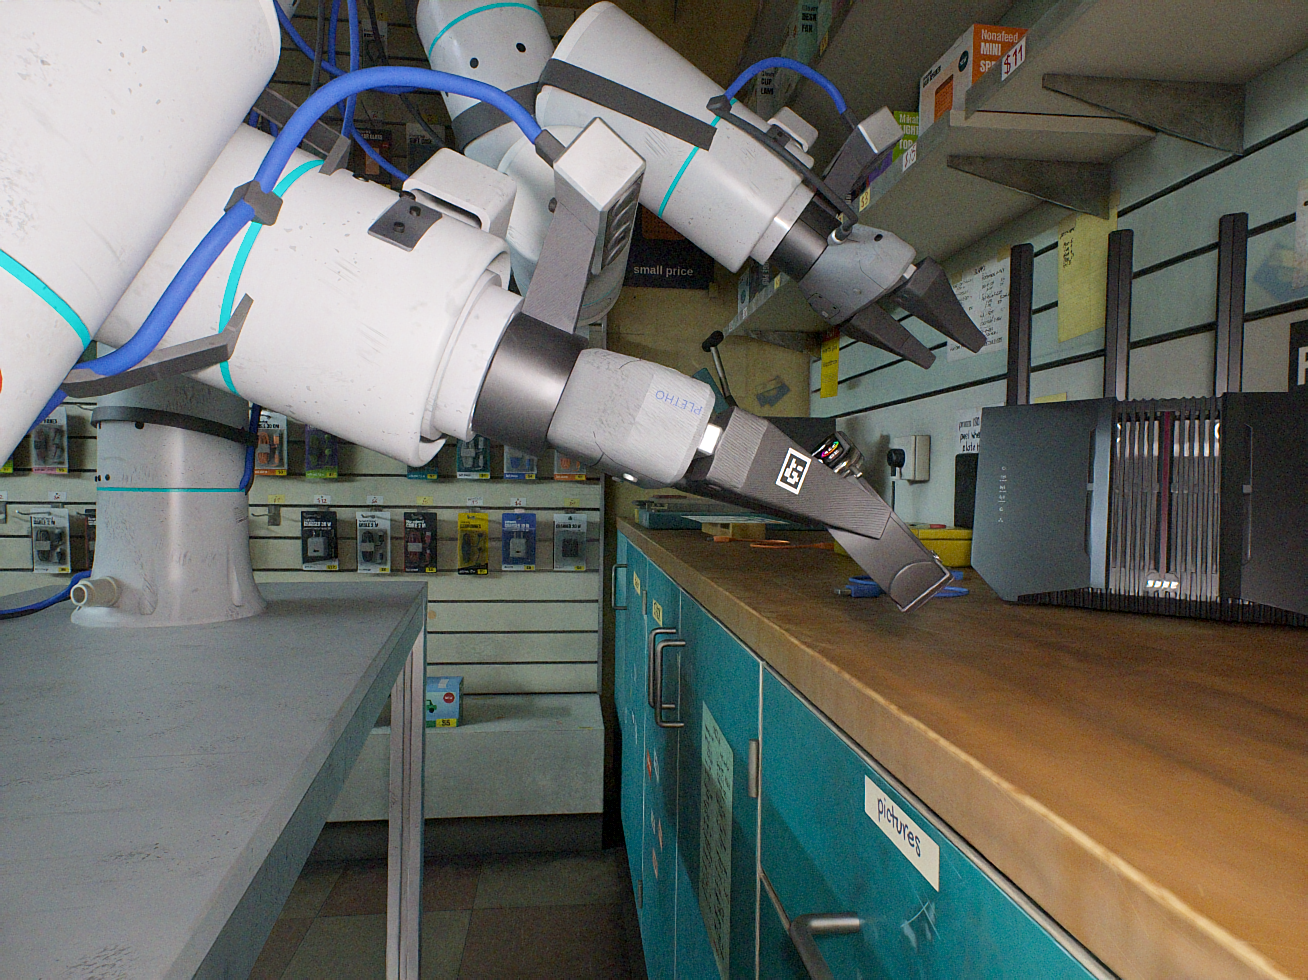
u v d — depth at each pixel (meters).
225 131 0.249
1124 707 0.356
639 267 2.226
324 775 0.438
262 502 2.117
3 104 0.188
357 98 2.125
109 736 0.420
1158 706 0.359
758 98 1.948
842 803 0.416
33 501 2.061
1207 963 0.181
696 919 0.852
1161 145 0.955
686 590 0.974
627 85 0.559
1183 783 0.266
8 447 0.214
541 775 1.894
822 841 0.447
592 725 1.936
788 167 0.571
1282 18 0.728
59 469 2.045
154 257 0.275
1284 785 0.267
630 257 2.223
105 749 0.401
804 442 1.675
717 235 0.591
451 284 0.285
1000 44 0.975
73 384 0.254
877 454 1.802
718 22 2.242
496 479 2.179
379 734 1.854
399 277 0.282
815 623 0.555
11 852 0.293
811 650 0.467
